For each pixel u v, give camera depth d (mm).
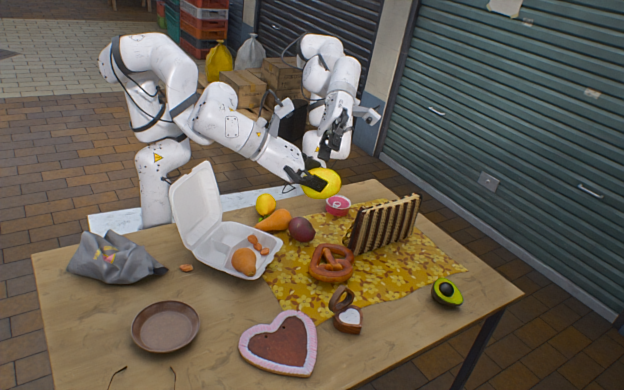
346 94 1095
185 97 1017
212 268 1192
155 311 1028
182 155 1345
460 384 1513
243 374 933
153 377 897
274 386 920
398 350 1048
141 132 1238
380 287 1225
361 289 1207
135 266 1105
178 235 1289
